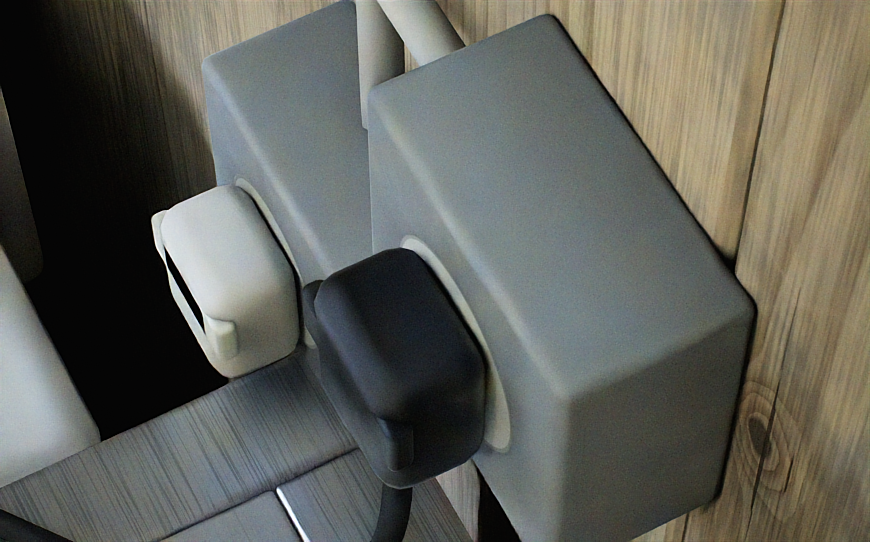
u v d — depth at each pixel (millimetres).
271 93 665
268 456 690
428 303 528
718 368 516
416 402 519
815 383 494
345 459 690
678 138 506
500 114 527
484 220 513
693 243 510
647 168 520
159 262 1168
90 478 687
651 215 514
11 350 823
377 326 525
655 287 505
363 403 527
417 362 520
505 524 770
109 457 690
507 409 529
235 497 684
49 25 1173
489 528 791
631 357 497
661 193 517
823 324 478
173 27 917
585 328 500
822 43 428
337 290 530
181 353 1220
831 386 487
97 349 1513
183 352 1213
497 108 528
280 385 701
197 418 696
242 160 673
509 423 533
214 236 666
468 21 599
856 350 469
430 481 686
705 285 505
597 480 530
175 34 919
